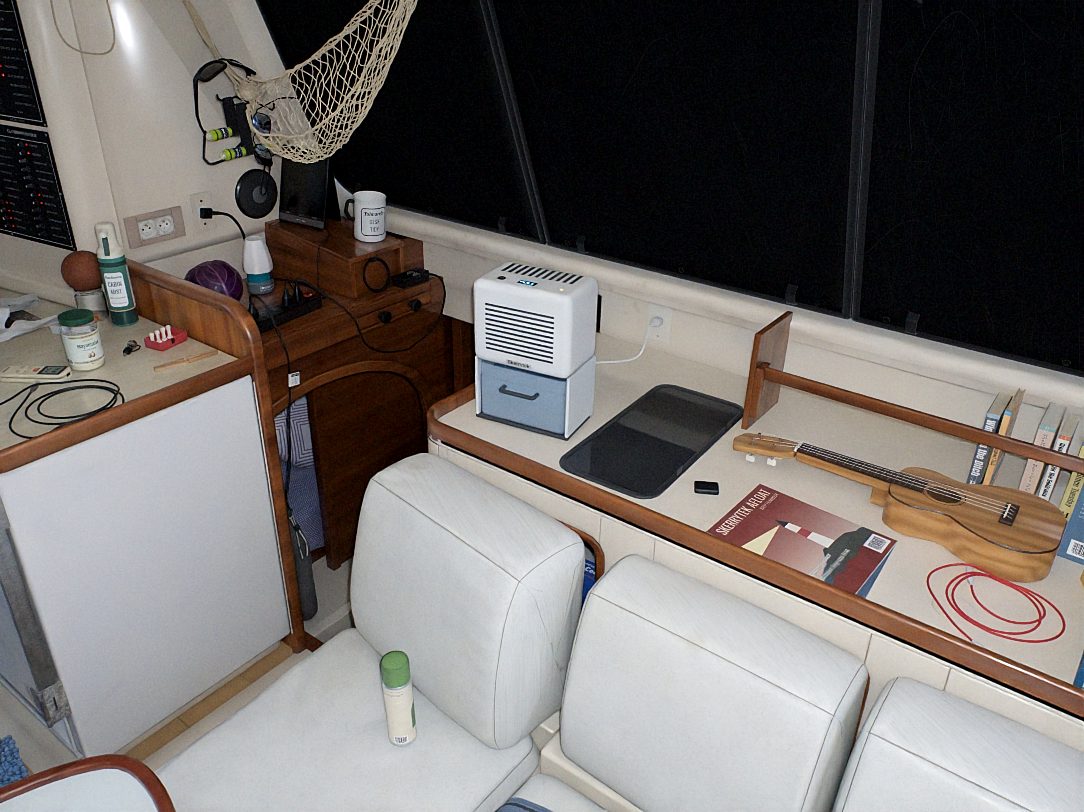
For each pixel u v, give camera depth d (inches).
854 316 74.92
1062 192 57.53
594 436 74.16
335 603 117.11
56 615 72.44
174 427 76.06
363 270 99.00
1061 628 54.48
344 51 90.28
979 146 58.61
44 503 68.64
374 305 98.12
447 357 129.56
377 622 70.01
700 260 81.04
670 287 83.21
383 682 63.28
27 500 67.47
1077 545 59.91
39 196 88.22
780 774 52.22
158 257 94.40
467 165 91.27
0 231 94.06
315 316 94.12
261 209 102.12
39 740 86.81
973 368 68.81
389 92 90.65
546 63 75.51
